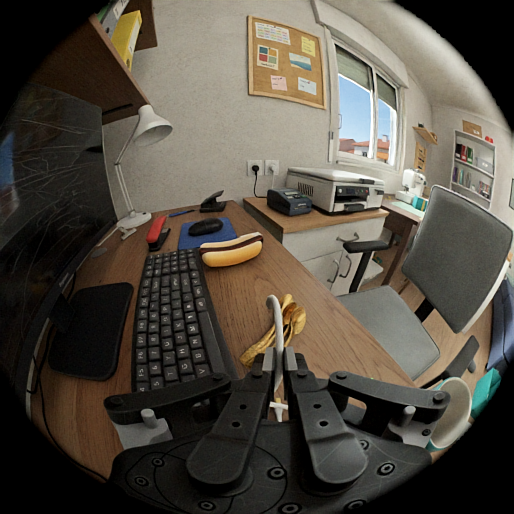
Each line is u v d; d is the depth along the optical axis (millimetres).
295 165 912
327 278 810
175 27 275
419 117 1043
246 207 886
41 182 97
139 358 154
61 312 159
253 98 650
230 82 572
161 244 447
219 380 62
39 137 65
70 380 96
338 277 852
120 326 203
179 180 742
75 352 134
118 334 189
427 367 270
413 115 1001
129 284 290
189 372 154
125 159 588
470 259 243
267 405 60
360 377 51
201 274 324
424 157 1372
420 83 718
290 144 838
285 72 592
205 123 649
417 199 873
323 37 464
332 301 272
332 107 774
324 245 678
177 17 224
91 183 239
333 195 611
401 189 1450
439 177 1478
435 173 1529
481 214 185
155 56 362
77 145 167
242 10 280
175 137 635
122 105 332
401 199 1086
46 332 140
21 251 67
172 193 758
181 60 427
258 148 797
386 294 600
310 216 642
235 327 235
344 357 179
